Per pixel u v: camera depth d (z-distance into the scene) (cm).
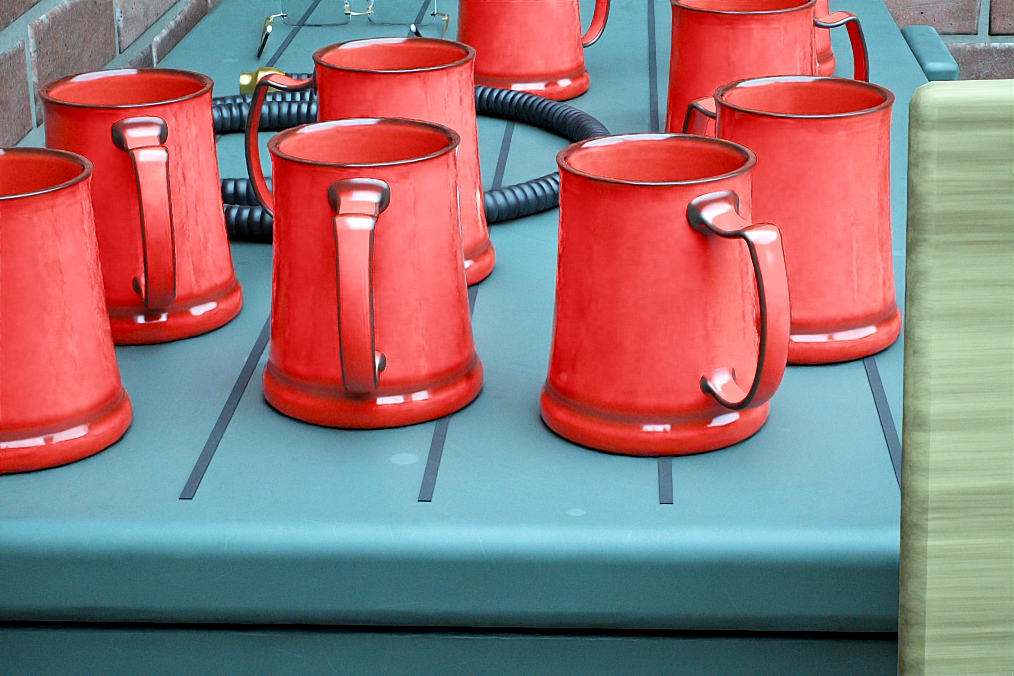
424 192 85.5
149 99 101.3
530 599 78.3
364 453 84.8
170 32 172.7
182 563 78.6
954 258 58.8
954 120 58.0
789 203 91.6
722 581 77.6
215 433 86.8
